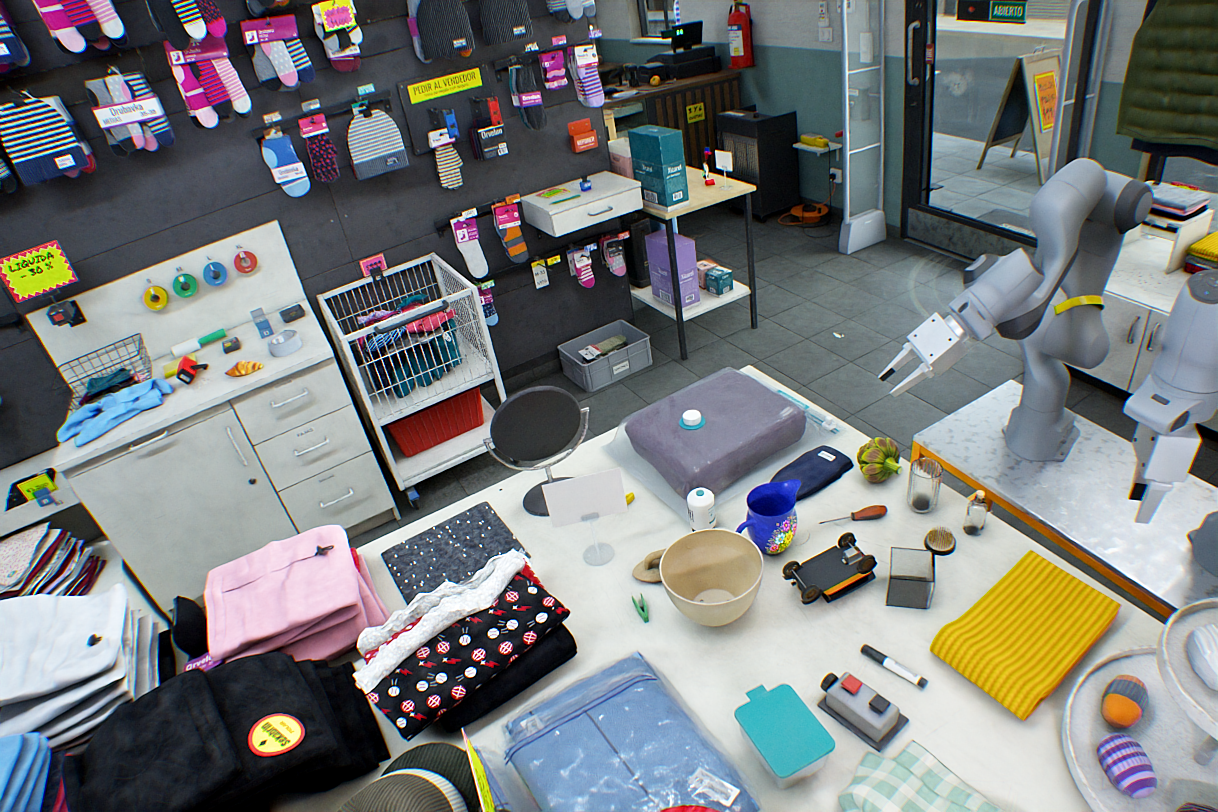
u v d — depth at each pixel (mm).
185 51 2025
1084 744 917
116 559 2294
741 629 1249
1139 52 2250
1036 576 1184
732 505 1517
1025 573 1194
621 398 3276
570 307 3432
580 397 3333
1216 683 732
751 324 3626
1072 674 1045
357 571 1444
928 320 1290
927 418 2824
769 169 4614
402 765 1038
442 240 2956
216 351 2476
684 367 3422
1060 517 1503
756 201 4738
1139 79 2285
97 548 2362
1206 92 2117
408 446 2841
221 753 912
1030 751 958
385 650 1157
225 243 2487
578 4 2632
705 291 3564
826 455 1565
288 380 2298
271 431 2341
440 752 1049
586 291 3438
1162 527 1418
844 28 3493
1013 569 1204
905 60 3713
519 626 1199
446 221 2894
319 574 1294
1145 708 910
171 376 2365
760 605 1286
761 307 3807
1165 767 865
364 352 2845
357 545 2699
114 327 2394
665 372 3404
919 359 3183
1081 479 1586
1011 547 1289
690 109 4858
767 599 1295
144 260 2371
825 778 992
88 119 2086
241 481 2357
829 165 4438
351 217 2714
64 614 1214
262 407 2289
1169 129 2264
